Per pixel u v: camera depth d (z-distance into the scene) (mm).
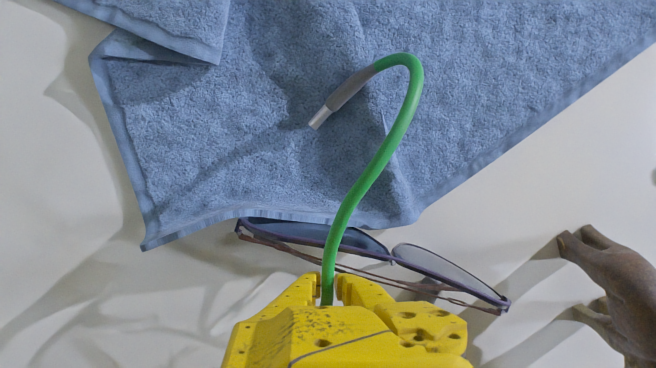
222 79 252
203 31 232
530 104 270
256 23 248
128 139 251
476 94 266
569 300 293
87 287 263
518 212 282
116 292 265
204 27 232
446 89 264
